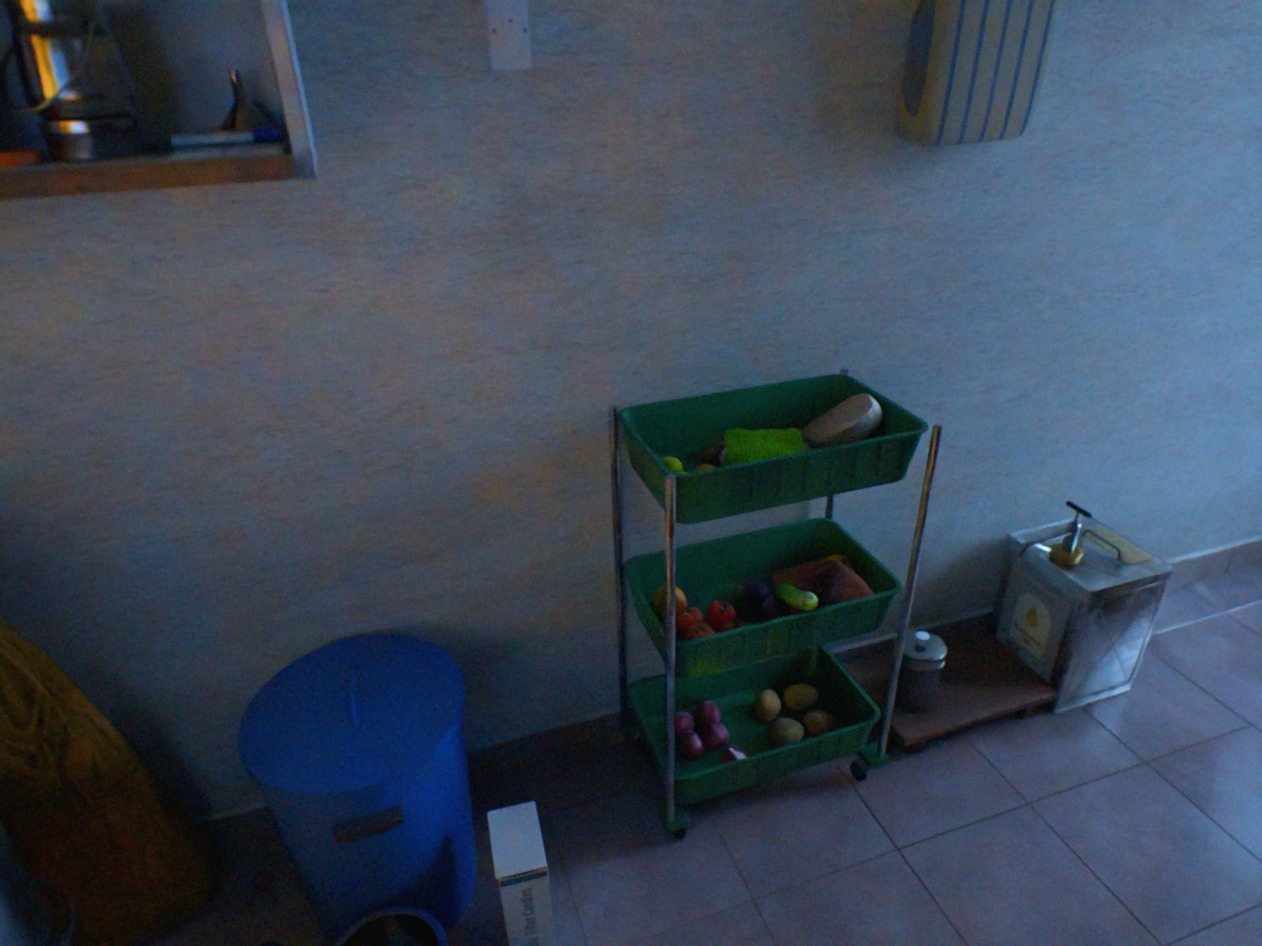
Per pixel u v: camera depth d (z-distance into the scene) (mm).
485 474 1391
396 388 1273
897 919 1414
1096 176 1527
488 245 1220
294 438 1256
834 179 1356
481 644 1551
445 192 1167
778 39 1223
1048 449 1821
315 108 1068
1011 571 1870
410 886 1290
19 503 1169
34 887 1104
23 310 1064
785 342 1468
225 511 1272
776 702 1712
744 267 1374
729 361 1448
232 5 986
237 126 982
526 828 1290
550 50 1128
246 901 1478
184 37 985
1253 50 1514
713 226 1323
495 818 1308
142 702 1374
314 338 1199
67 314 1082
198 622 1341
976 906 1431
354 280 1180
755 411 1472
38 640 1268
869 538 1763
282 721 1249
